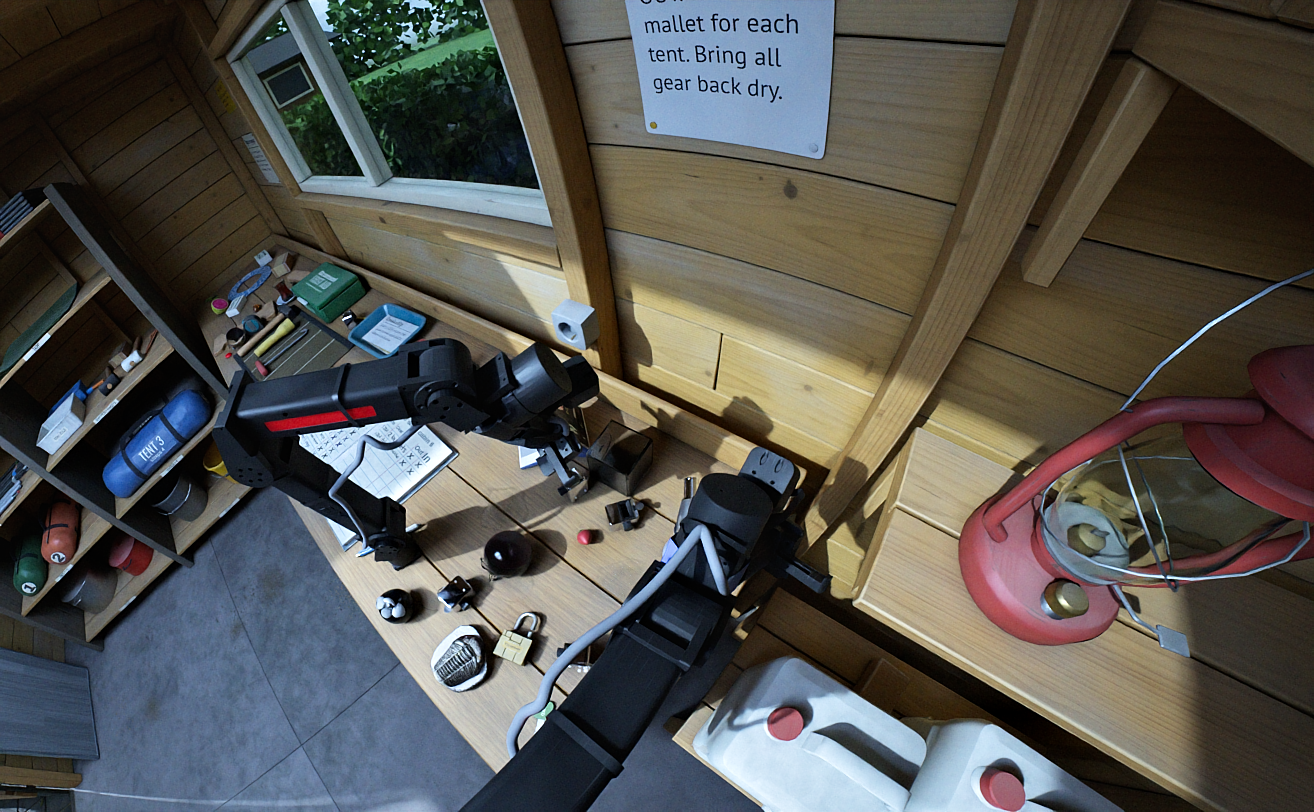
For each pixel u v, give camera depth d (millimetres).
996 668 156
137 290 1440
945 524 244
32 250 1457
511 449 798
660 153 462
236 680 1454
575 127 507
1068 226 123
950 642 187
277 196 1915
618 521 597
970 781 231
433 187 888
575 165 533
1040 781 186
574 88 483
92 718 1414
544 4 401
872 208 297
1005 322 231
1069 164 138
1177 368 118
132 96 1504
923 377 288
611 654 228
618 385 723
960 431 319
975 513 221
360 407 415
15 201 1030
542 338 1014
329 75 840
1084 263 154
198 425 1808
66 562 1521
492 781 169
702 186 448
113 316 1831
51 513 1598
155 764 1212
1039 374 217
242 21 814
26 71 853
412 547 694
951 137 201
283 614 1637
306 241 2081
